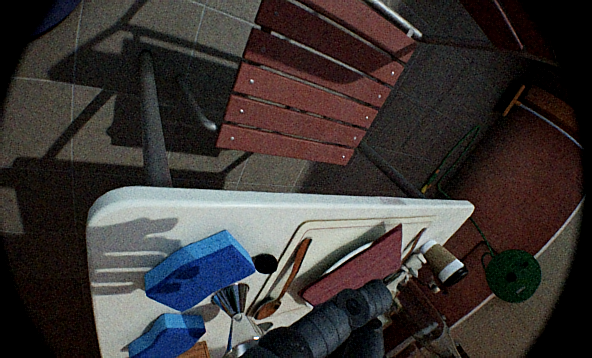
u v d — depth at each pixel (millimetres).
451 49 1272
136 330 318
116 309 273
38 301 1131
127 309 282
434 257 577
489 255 1984
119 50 703
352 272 420
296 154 652
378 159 810
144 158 358
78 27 615
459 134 1860
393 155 1646
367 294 115
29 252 952
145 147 372
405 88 1311
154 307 301
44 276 1062
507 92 1765
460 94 1553
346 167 1514
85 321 1388
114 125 830
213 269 255
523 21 312
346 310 105
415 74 1278
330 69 540
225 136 534
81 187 905
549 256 1614
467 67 1419
